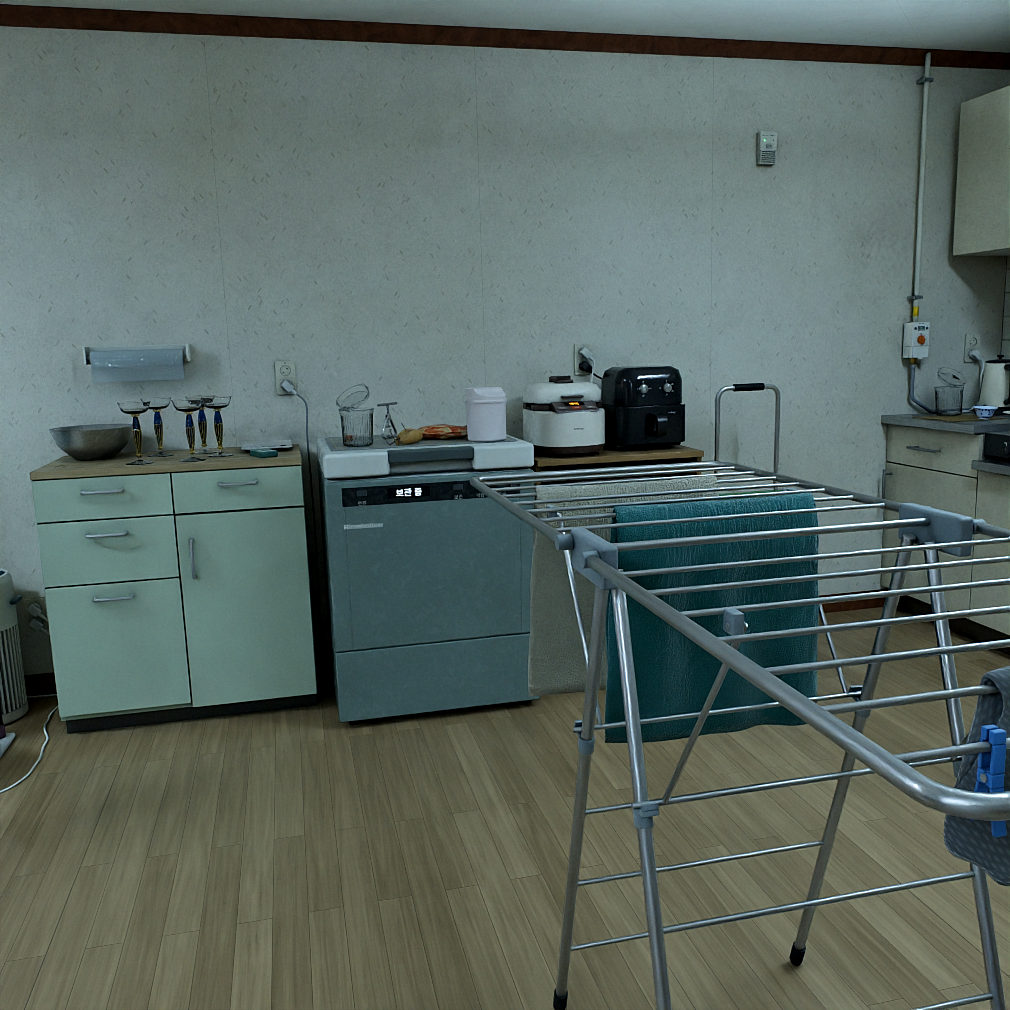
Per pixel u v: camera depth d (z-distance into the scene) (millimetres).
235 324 3276
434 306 3427
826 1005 1673
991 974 1252
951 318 3939
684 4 3094
